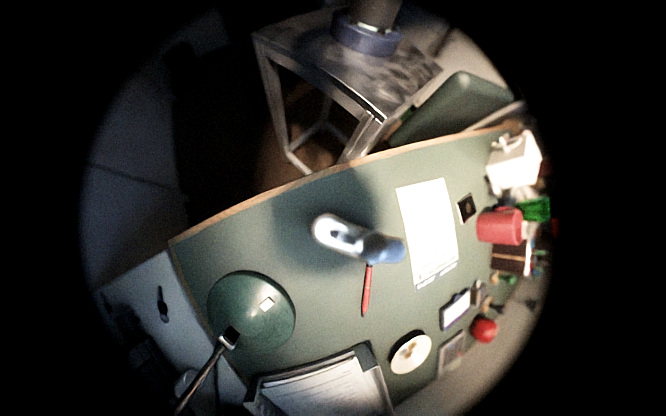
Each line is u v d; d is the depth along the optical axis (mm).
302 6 962
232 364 204
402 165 246
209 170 901
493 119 404
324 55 197
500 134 311
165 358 182
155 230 521
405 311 240
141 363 124
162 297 190
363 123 250
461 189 264
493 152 275
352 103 227
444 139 265
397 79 211
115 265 276
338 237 119
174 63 628
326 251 227
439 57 447
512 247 211
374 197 237
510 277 217
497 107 196
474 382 178
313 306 223
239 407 195
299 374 210
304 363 217
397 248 124
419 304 244
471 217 266
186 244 203
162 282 193
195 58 808
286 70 978
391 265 238
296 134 972
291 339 217
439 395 207
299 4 1029
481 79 124
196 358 193
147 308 185
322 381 204
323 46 197
